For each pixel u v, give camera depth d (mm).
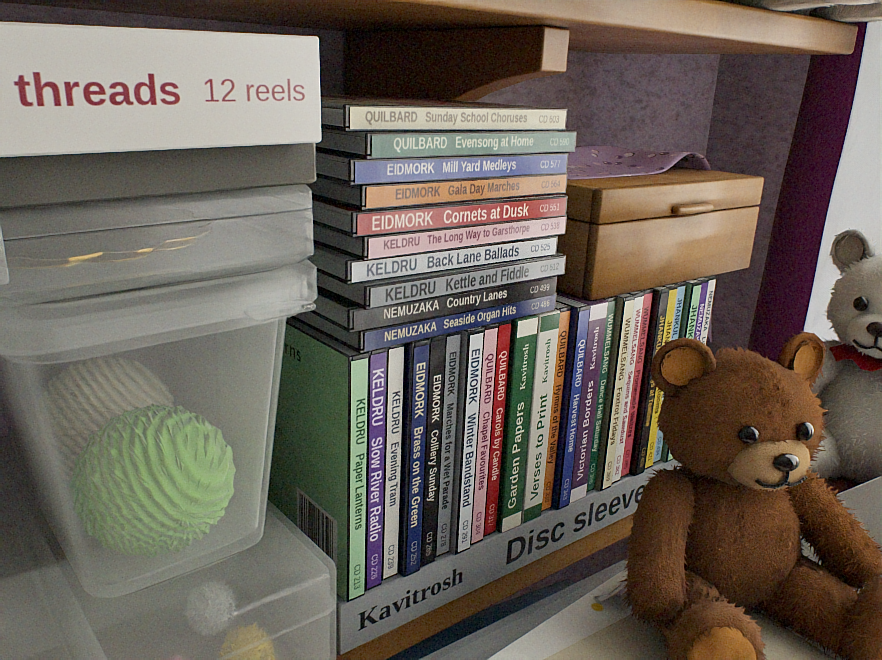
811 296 659
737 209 500
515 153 355
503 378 398
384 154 309
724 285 842
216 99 236
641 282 454
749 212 509
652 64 740
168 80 226
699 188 466
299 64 250
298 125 256
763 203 792
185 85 229
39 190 224
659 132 775
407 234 329
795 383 355
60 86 209
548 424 428
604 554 924
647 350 473
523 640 360
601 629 369
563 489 451
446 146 328
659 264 461
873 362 508
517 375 401
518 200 363
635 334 458
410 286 334
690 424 353
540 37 391
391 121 314
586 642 360
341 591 369
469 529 407
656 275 462
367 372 336
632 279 448
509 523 430
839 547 373
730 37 442
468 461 392
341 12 368
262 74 243
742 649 315
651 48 570
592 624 373
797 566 376
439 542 401
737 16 440
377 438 352
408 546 381
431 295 344
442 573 405
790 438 343
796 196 664
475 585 426
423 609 404
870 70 587
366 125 307
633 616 379
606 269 430
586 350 432
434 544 396
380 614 384
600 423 463
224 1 337
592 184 432
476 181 348
